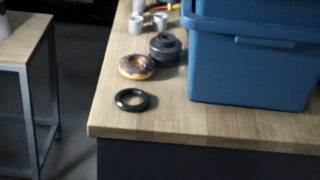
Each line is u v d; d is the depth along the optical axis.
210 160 1.130
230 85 1.106
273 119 1.130
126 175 1.173
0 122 2.344
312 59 1.033
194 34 1.014
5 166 2.096
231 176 1.163
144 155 1.126
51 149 2.214
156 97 1.163
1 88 2.585
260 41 0.986
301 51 1.020
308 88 1.094
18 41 1.667
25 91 1.628
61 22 3.308
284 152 1.085
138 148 1.112
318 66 1.046
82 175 2.092
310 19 0.964
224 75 1.085
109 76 1.223
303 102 1.126
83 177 2.082
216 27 0.968
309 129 1.110
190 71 1.090
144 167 1.152
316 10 0.946
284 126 1.111
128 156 1.130
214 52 1.041
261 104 1.141
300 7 0.943
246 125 1.101
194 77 1.097
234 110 1.147
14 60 1.560
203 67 1.073
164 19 1.440
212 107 1.149
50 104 2.505
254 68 1.064
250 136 1.068
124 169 1.159
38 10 3.269
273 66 1.056
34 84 2.646
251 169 1.145
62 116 2.429
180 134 1.060
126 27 1.465
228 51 1.036
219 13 0.972
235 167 1.143
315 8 0.942
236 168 1.145
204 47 1.033
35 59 2.868
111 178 1.181
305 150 1.079
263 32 0.968
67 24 3.291
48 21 1.816
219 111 1.138
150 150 1.115
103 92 1.160
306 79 1.075
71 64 2.857
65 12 3.273
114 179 1.183
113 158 1.136
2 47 1.623
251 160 1.126
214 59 1.054
